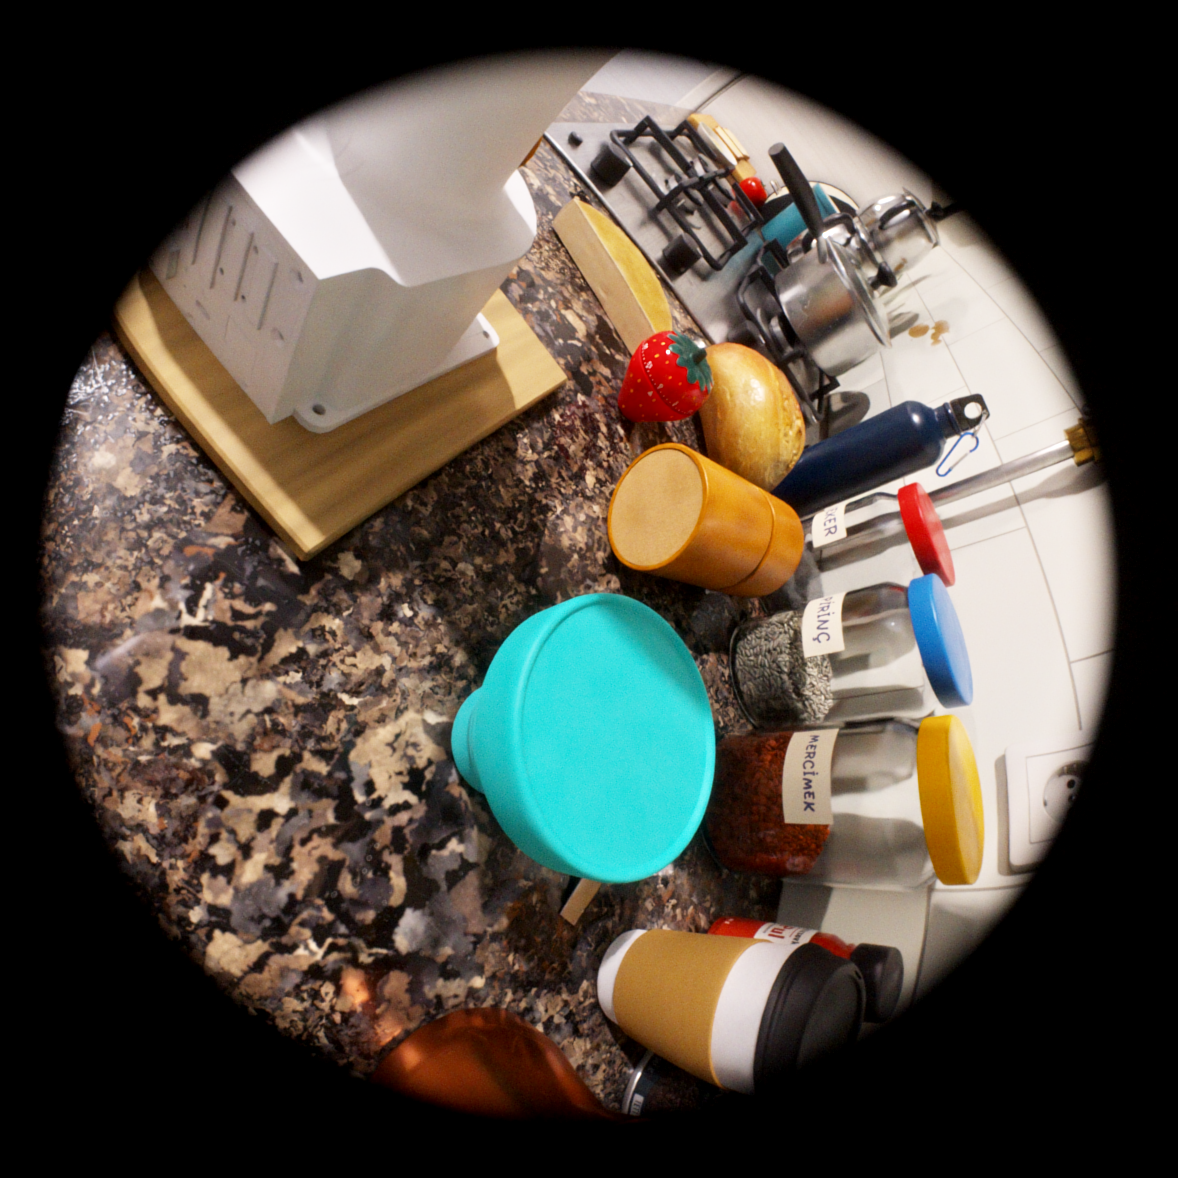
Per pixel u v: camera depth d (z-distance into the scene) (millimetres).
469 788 194
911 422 381
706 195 569
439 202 146
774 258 896
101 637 127
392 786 174
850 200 1029
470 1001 166
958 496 398
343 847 157
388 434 201
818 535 364
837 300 540
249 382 160
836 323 556
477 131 125
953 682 242
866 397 704
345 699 172
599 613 154
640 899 233
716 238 643
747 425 357
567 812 125
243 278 128
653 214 509
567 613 143
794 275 573
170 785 129
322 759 161
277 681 159
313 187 121
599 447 317
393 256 134
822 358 598
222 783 139
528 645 132
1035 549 338
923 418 378
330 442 183
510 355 267
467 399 237
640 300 360
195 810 131
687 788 158
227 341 151
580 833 125
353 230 126
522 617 236
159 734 131
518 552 246
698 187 638
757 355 372
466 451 243
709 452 392
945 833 180
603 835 130
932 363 630
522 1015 176
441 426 221
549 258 347
